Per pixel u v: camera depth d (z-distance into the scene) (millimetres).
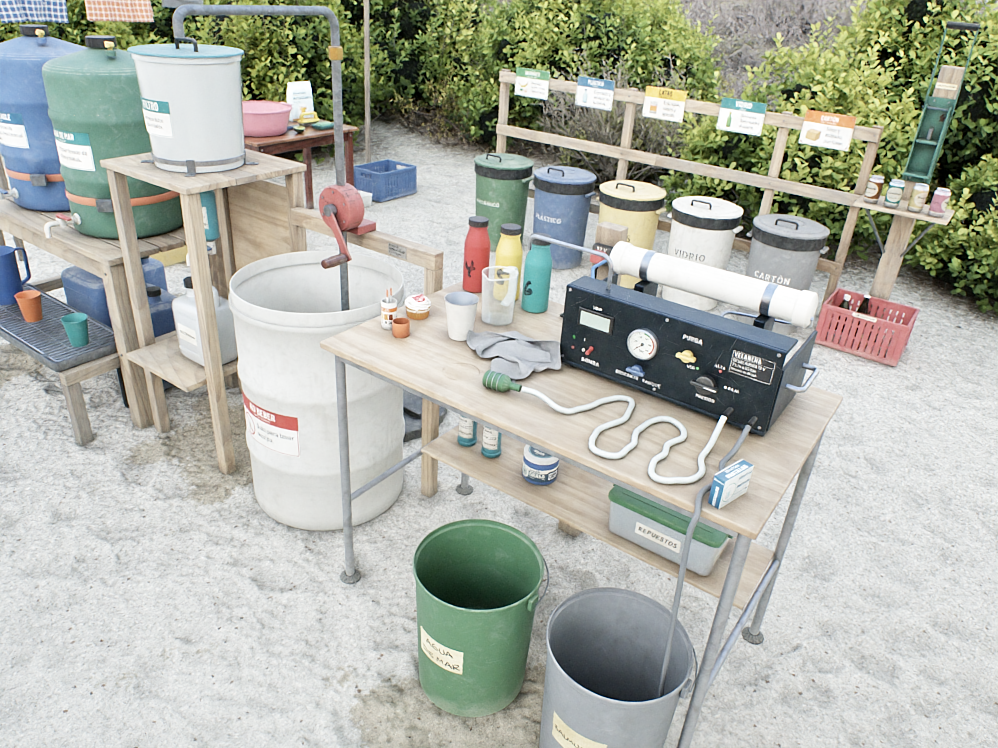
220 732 1659
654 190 4036
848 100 4960
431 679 1723
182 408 2833
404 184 5569
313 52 6247
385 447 2245
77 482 2402
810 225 3617
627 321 1543
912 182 3468
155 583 2040
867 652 1977
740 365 1428
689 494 1296
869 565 2284
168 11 6411
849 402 3200
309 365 1983
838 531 2422
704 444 1441
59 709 1681
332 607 2006
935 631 2057
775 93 4958
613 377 1616
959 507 2576
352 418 2102
